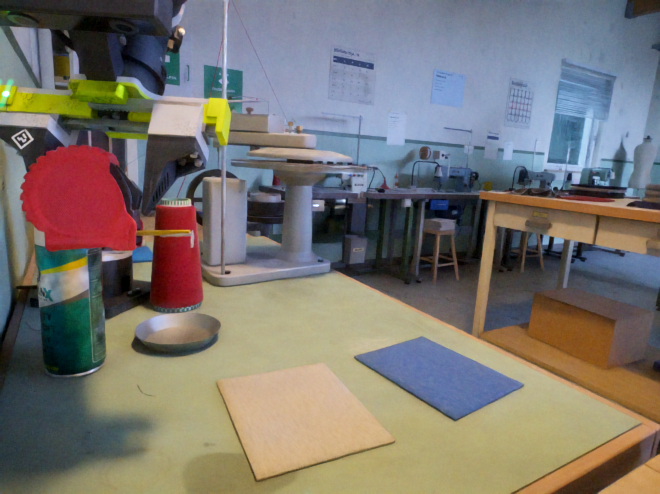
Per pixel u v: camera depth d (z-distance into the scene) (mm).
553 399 487
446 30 4014
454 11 4019
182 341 575
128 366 503
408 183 4142
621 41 5485
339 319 691
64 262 443
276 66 3254
